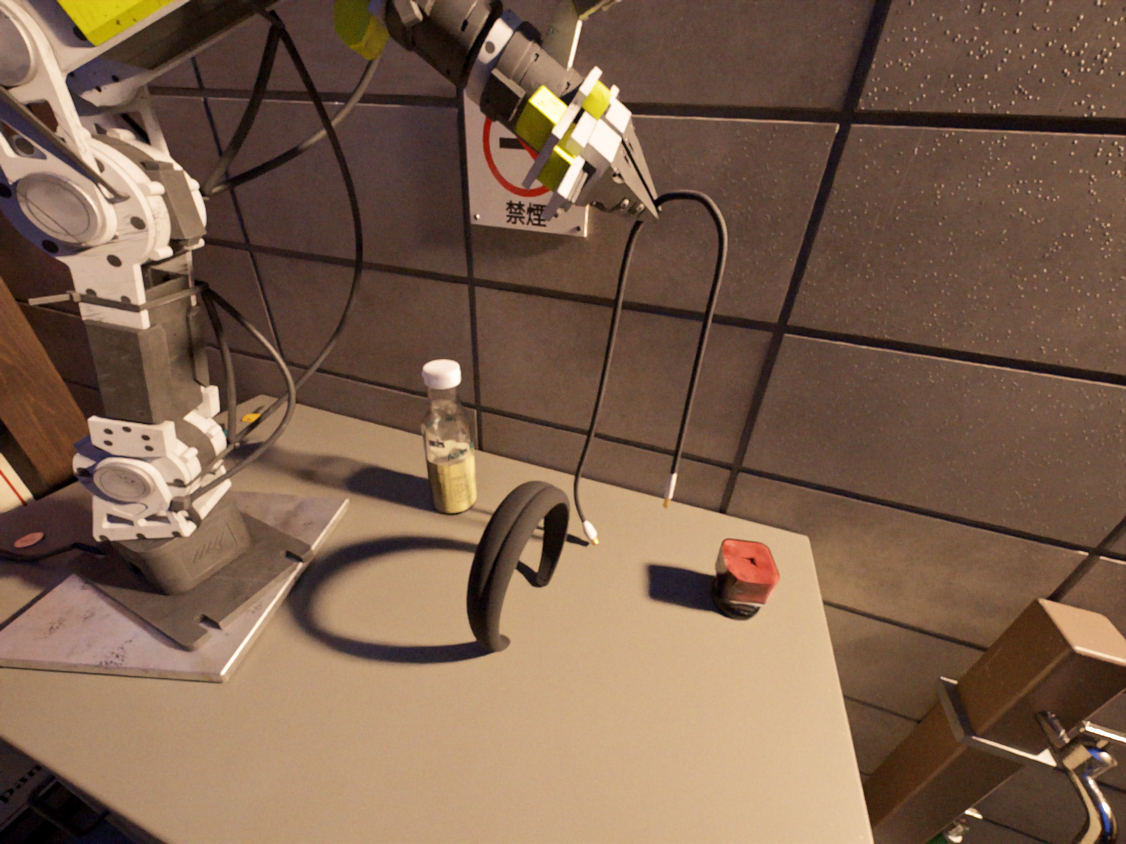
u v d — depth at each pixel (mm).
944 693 609
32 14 231
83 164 259
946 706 600
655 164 443
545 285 542
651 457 611
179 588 423
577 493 522
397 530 546
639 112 431
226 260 697
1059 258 378
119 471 360
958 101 354
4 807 768
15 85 237
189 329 366
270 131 565
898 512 532
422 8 247
